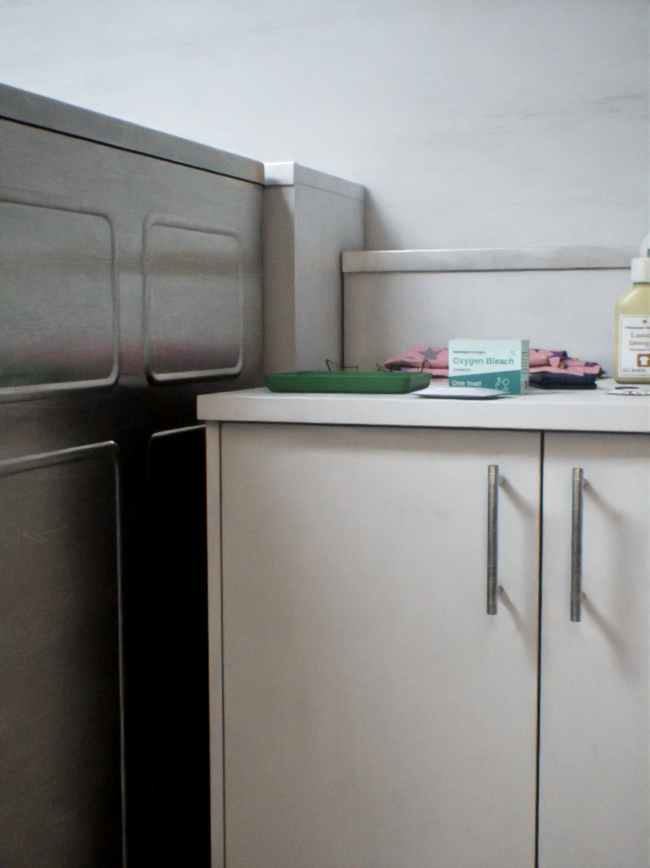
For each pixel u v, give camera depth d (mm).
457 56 2186
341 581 1474
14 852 1347
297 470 1482
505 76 2159
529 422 1352
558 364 1871
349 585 1471
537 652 1398
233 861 1560
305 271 1999
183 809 1732
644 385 1689
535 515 1384
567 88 2124
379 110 2245
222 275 1800
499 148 2174
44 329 1372
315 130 2292
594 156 2118
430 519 1428
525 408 1352
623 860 1383
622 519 1350
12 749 1338
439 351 1950
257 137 2334
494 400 1380
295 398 1448
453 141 2202
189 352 1708
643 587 1349
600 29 2096
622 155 2101
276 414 1458
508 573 1401
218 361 1796
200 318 1737
